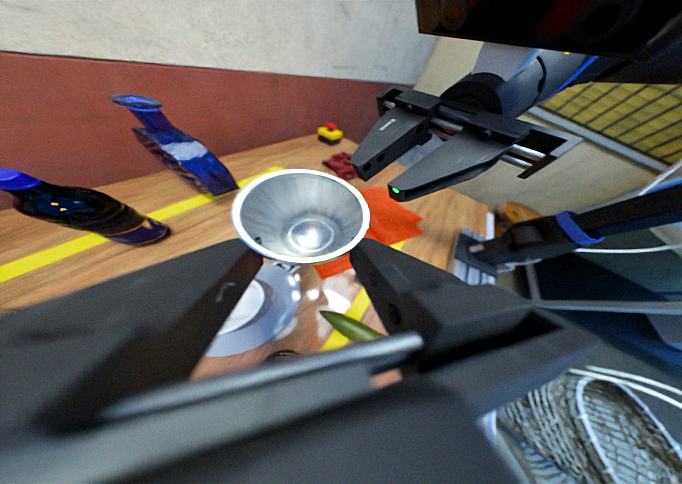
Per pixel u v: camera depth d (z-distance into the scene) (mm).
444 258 435
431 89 1236
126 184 318
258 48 383
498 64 91
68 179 303
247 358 218
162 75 303
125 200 299
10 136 236
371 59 697
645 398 1073
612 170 1173
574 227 263
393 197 124
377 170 136
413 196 122
